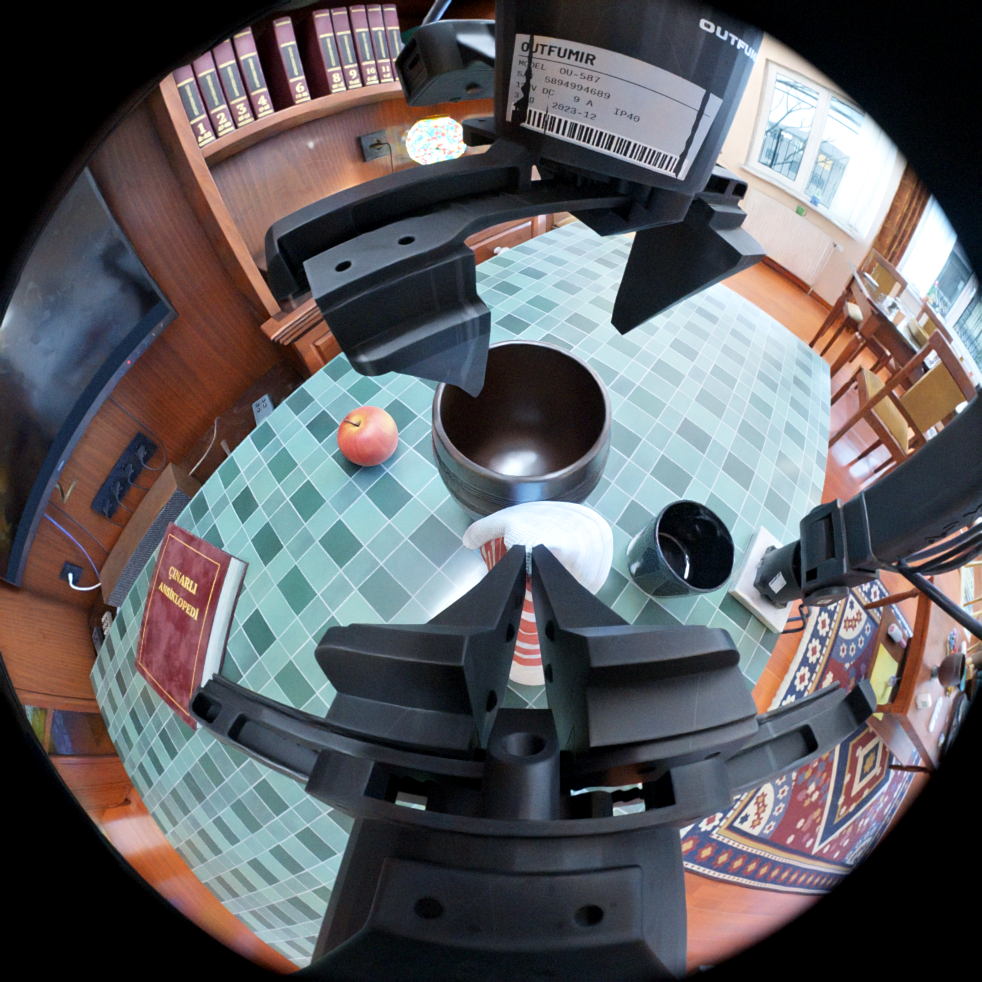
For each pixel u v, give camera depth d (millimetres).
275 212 502
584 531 131
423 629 56
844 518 145
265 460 386
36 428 193
